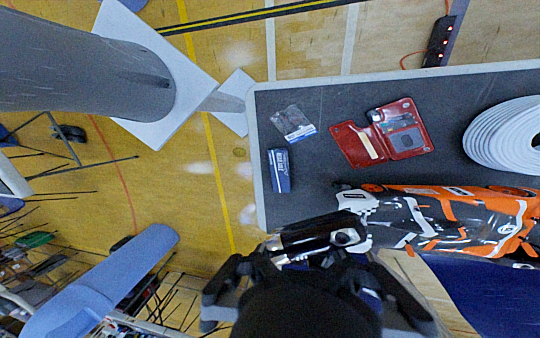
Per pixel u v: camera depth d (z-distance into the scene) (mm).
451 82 256
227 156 1270
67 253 2919
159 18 955
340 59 852
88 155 1627
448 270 676
